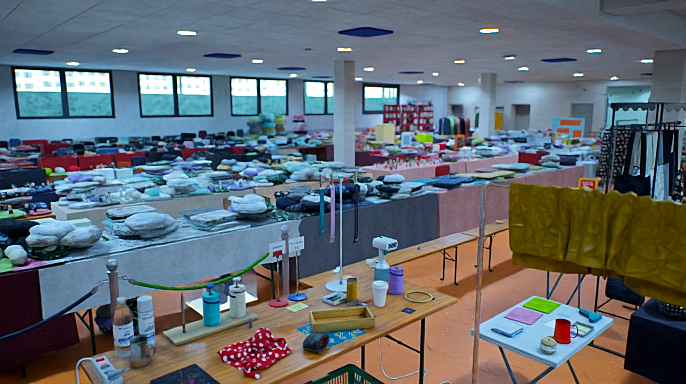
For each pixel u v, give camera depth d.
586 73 14.946
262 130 16.106
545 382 3.246
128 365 2.034
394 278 2.781
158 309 4.412
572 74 15.406
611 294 3.692
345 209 5.121
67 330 3.379
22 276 3.167
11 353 3.155
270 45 8.200
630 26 4.481
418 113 19.728
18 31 6.696
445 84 22.255
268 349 2.147
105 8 5.128
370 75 15.959
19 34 6.974
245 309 2.476
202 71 14.213
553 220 1.985
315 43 7.939
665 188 3.622
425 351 3.657
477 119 22.178
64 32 6.783
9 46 8.360
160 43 7.952
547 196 1.986
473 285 5.011
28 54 9.634
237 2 4.829
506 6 3.475
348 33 6.674
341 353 2.161
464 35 7.042
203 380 1.885
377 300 2.623
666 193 3.621
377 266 3.014
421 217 5.924
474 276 5.278
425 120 19.993
